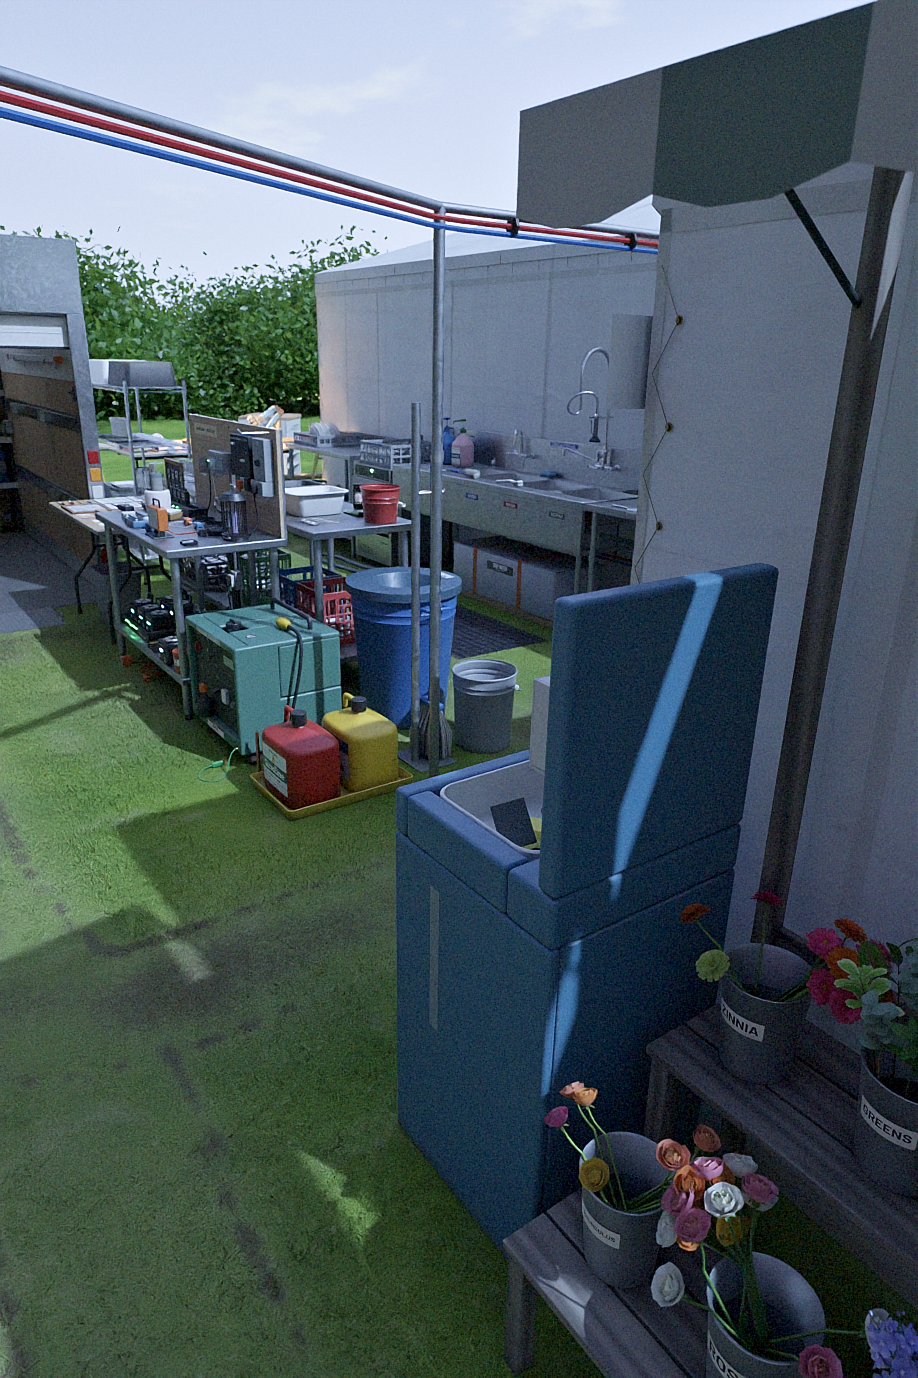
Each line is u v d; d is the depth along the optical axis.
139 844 3.311
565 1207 1.603
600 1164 1.351
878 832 1.599
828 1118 1.475
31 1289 1.748
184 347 23.754
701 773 1.577
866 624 1.543
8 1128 2.107
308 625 4.001
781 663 1.694
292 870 3.177
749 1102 1.503
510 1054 1.649
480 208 3.121
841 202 1.437
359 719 3.716
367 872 3.174
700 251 1.671
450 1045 1.837
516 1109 1.668
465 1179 1.896
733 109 0.739
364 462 7.552
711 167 0.766
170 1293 1.746
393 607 4.118
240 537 4.324
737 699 1.573
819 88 0.678
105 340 18.488
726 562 1.756
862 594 1.538
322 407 9.436
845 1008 1.375
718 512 1.750
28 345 5.801
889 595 1.498
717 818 1.650
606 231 3.466
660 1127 1.649
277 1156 2.048
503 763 1.939
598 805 1.437
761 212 1.551
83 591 6.709
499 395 7.047
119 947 2.750
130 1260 1.808
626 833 1.502
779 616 1.677
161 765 3.957
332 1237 1.863
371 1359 1.639
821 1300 1.758
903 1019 1.497
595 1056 1.650
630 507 5.297
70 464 6.728
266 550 5.918
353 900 3.010
